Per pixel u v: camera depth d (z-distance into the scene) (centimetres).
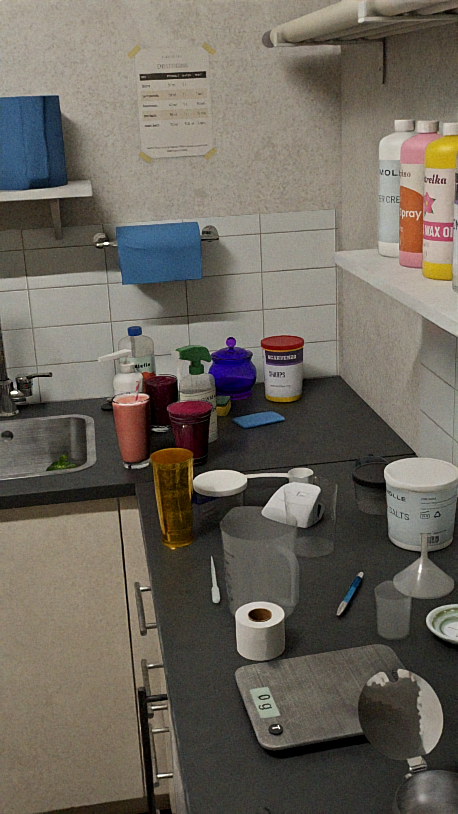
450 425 177.8
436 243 139.0
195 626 136.8
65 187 210.6
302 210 240.1
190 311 242.5
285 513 166.6
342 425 216.3
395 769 106.2
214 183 234.4
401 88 189.9
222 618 138.6
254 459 198.6
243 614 129.8
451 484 152.1
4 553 192.0
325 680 119.8
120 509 193.2
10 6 214.9
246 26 224.4
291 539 162.1
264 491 182.3
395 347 208.9
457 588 143.8
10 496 186.4
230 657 128.8
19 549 192.3
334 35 180.3
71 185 215.0
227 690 121.7
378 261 158.6
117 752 211.1
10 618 196.7
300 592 144.8
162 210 234.4
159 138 228.7
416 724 98.4
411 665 125.1
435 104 172.9
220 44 224.7
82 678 203.8
